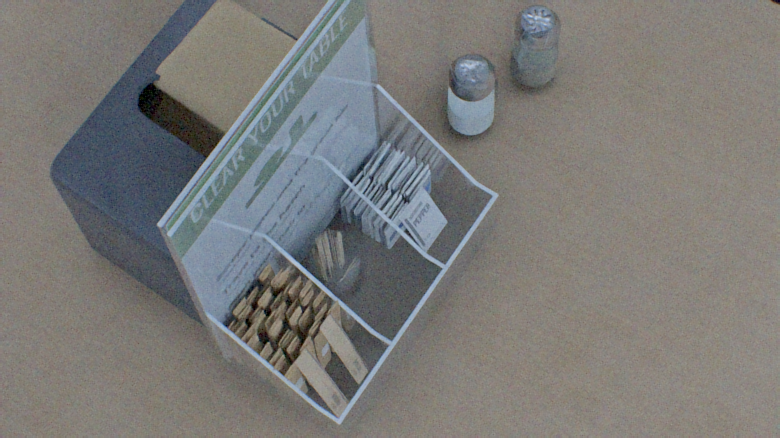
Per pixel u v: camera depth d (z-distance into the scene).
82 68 1.352
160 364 1.253
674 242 1.279
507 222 1.289
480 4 1.364
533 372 1.243
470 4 1.364
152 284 1.248
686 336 1.250
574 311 1.260
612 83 1.333
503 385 1.239
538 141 1.315
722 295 1.261
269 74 1.177
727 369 1.239
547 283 1.269
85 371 1.253
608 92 1.330
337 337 1.179
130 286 1.278
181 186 1.146
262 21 1.193
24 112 1.338
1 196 1.310
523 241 1.283
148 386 1.247
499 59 1.344
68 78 1.349
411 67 1.343
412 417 1.232
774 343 1.245
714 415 1.225
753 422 1.222
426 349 1.252
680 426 1.223
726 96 1.325
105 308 1.272
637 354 1.245
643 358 1.244
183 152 1.156
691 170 1.302
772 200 1.290
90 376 1.251
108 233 1.185
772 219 1.284
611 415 1.228
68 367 1.254
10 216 1.303
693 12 1.355
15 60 1.357
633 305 1.260
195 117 1.210
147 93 1.239
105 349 1.259
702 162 1.304
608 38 1.348
